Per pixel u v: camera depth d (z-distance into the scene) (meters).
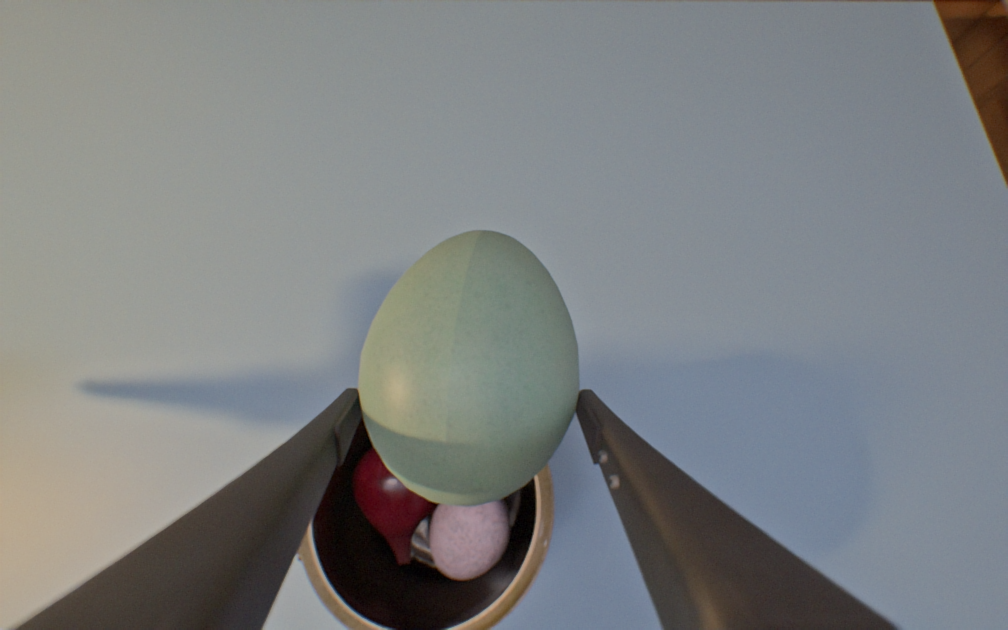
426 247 0.556
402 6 0.677
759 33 0.668
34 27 0.657
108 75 0.632
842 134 0.614
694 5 0.684
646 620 0.437
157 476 0.472
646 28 0.669
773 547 0.070
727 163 0.598
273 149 0.597
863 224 0.572
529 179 0.587
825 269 0.552
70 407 0.493
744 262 0.554
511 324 0.106
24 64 0.636
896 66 0.651
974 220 0.575
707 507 0.079
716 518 0.076
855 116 0.623
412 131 0.608
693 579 0.066
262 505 0.076
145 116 0.611
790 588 0.062
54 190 0.575
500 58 0.648
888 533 0.463
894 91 0.637
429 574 0.433
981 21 0.880
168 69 0.636
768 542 0.071
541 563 0.295
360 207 0.572
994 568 0.454
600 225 0.568
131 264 0.545
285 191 0.578
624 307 0.535
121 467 0.475
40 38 0.651
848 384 0.509
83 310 0.527
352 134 0.606
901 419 0.498
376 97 0.625
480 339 0.102
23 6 0.669
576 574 0.449
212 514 0.073
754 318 0.532
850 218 0.574
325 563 0.304
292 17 0.668
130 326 0.522
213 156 0.593
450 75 0.638
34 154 0.591
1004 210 0.580
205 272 0.543
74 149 0.594
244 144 0.599
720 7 0.683
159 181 0.581
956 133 0.616
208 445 0.482
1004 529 0.465
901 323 0.532
